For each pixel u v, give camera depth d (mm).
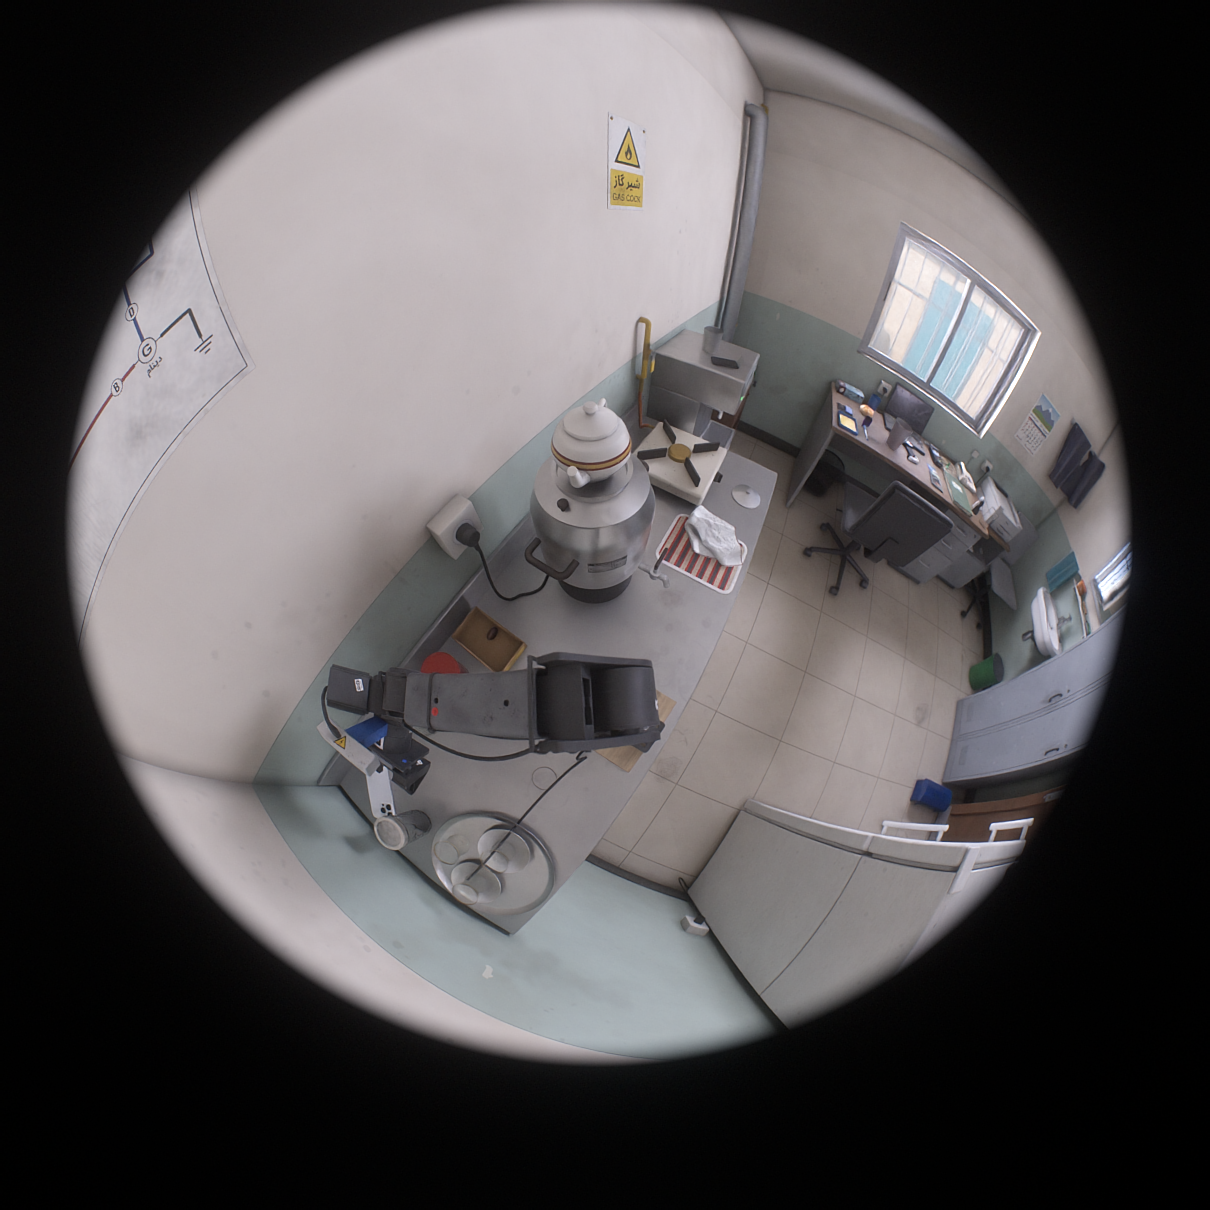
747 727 1274
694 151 486
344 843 289
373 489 382
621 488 496
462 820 449
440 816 449
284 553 278
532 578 784
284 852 150
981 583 1525
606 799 498
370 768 240
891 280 985
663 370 1030
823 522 1964
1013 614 990
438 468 480
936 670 1253
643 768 536
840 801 953
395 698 277
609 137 301
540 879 381
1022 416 703
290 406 223
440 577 598
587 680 252
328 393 260
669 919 541
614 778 525
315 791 362
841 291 1236
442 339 364
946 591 1575
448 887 336
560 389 670
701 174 591
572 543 510
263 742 259
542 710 235
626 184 427
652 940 395
